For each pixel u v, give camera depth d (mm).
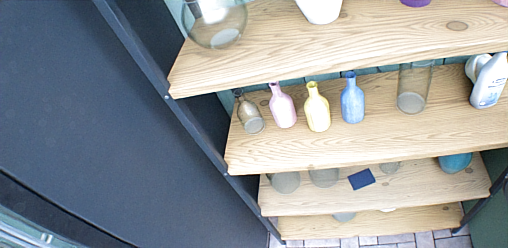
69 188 427
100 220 482
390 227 1238
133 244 559
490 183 851
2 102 326
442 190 917
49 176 392
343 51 489
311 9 528
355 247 1362
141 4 677
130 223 560
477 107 675
